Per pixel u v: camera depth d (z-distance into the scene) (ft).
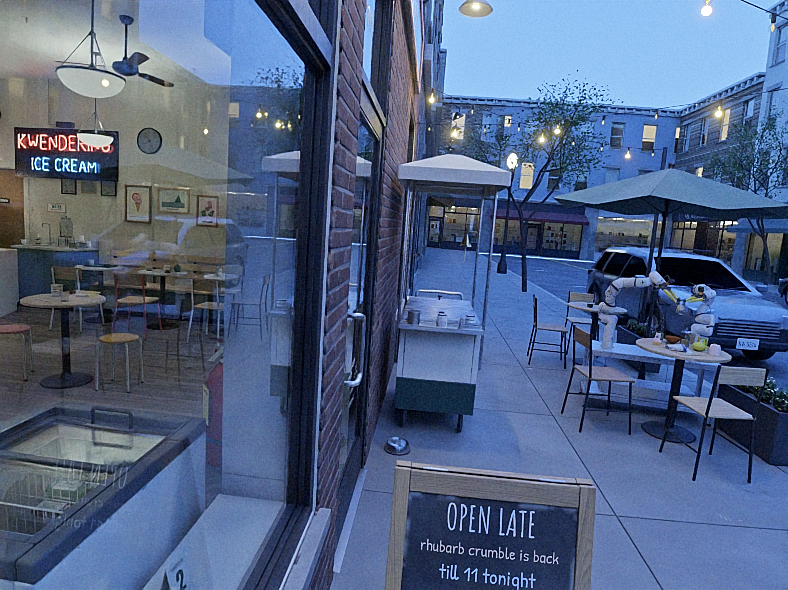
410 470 4.417
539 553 4.271
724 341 21.611
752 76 83.516
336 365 5.782
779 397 11.568
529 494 4.323
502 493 4.339
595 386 15.305
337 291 5.467
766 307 21.927
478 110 114.923
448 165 10.983
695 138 104.111
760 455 11.784
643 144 122.464
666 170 15.309
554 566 4.249
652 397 14.376
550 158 37.846
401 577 4.306
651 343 13.129
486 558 4.296
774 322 21.348
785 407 11.427
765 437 11.638
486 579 4.273
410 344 11.733
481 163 11.205
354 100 5.572
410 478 4.411
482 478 4.368
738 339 21.525
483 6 15.738
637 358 14.142
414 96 17.291
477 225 128.902
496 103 113.526
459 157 11.573
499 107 114.414
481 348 11.689
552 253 118.249
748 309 21.802
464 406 11.828
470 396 11.781
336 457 6.356
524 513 4.323
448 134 116.280
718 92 94.103
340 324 5.873
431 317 11.738
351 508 8.665
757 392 12.402
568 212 116.519
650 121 111.787
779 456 11.379
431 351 11.712
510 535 4.307
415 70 14.696
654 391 14.341
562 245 127.690
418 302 13.911
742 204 12.607
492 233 11.297
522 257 42.935
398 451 10.866
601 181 114.685
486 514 4.344
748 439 12.281
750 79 84.743
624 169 113.849
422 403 11.910
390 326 14.547
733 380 10.168
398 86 10.841
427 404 11.902
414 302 13.860
